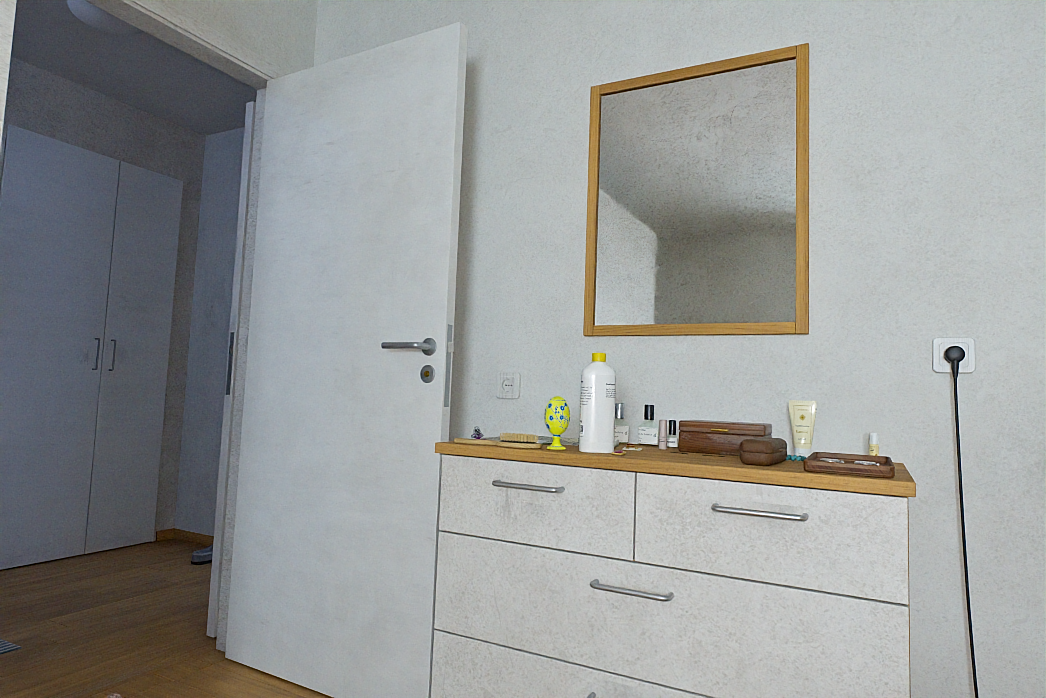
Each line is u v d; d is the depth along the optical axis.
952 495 1.456
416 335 1.897
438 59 1.951
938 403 1.484
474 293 2.102
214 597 2.364
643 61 1.900
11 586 2.856
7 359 3.095
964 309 1.477
